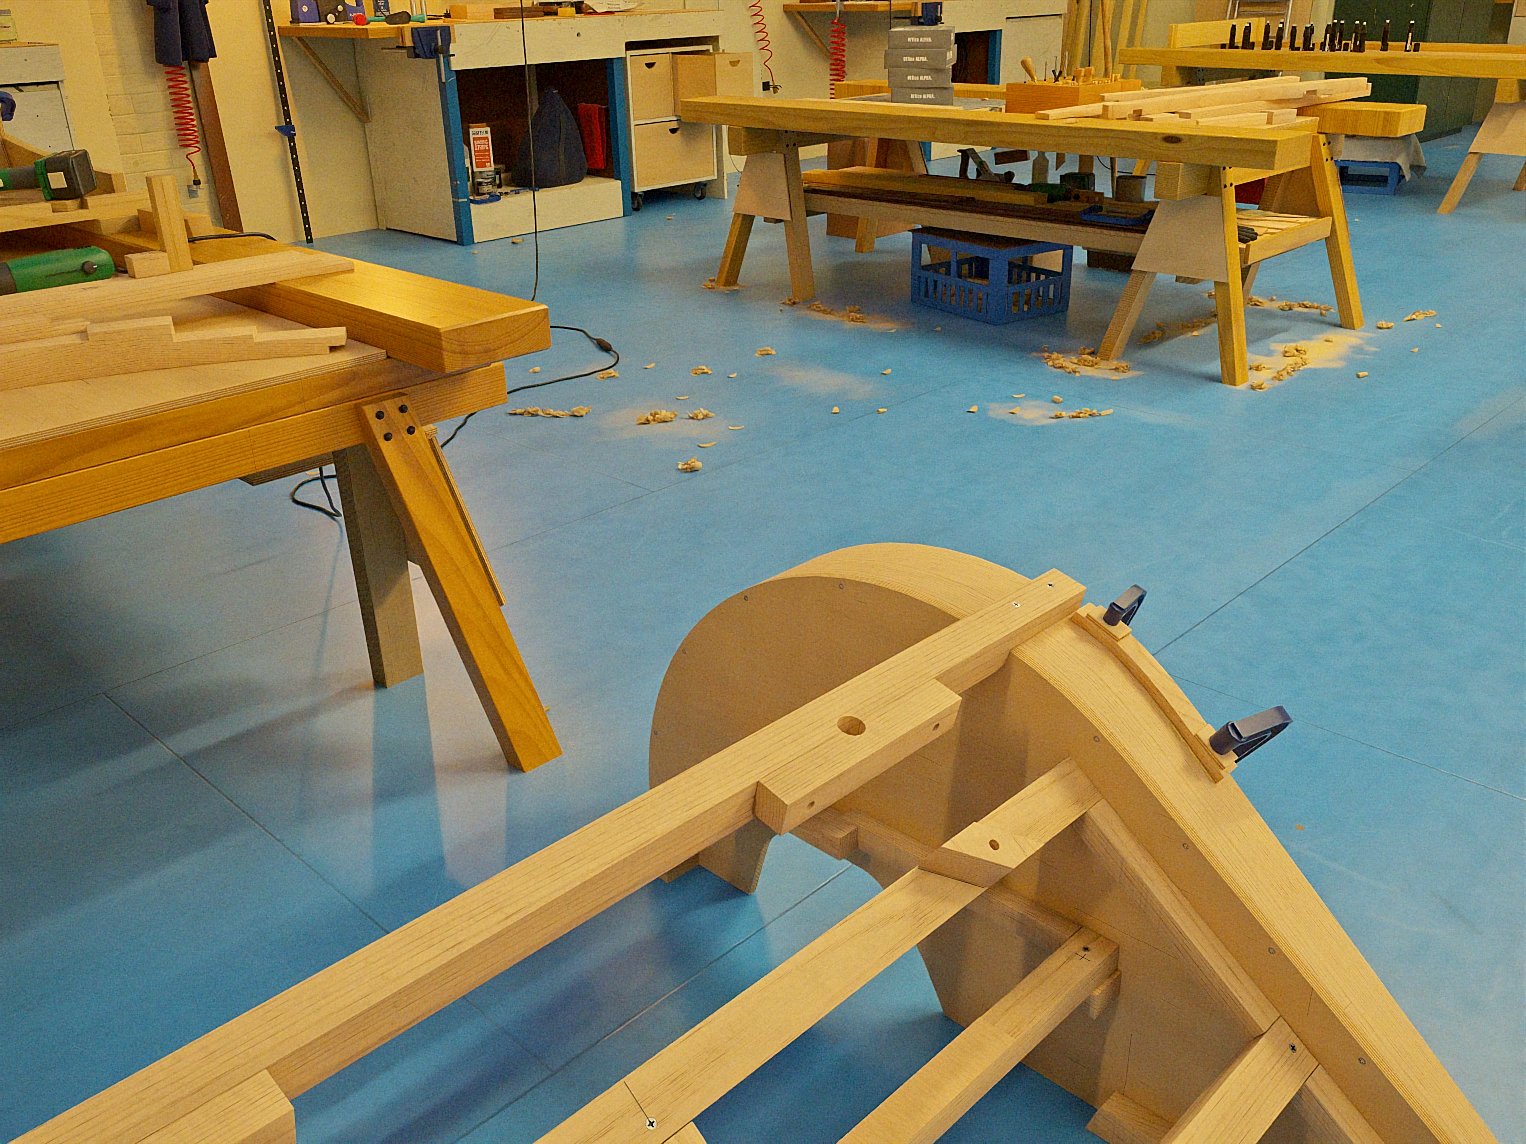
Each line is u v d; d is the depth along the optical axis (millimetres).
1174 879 1187
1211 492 2904
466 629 1873
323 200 6007
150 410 1583
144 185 5436
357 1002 794
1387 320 4240
